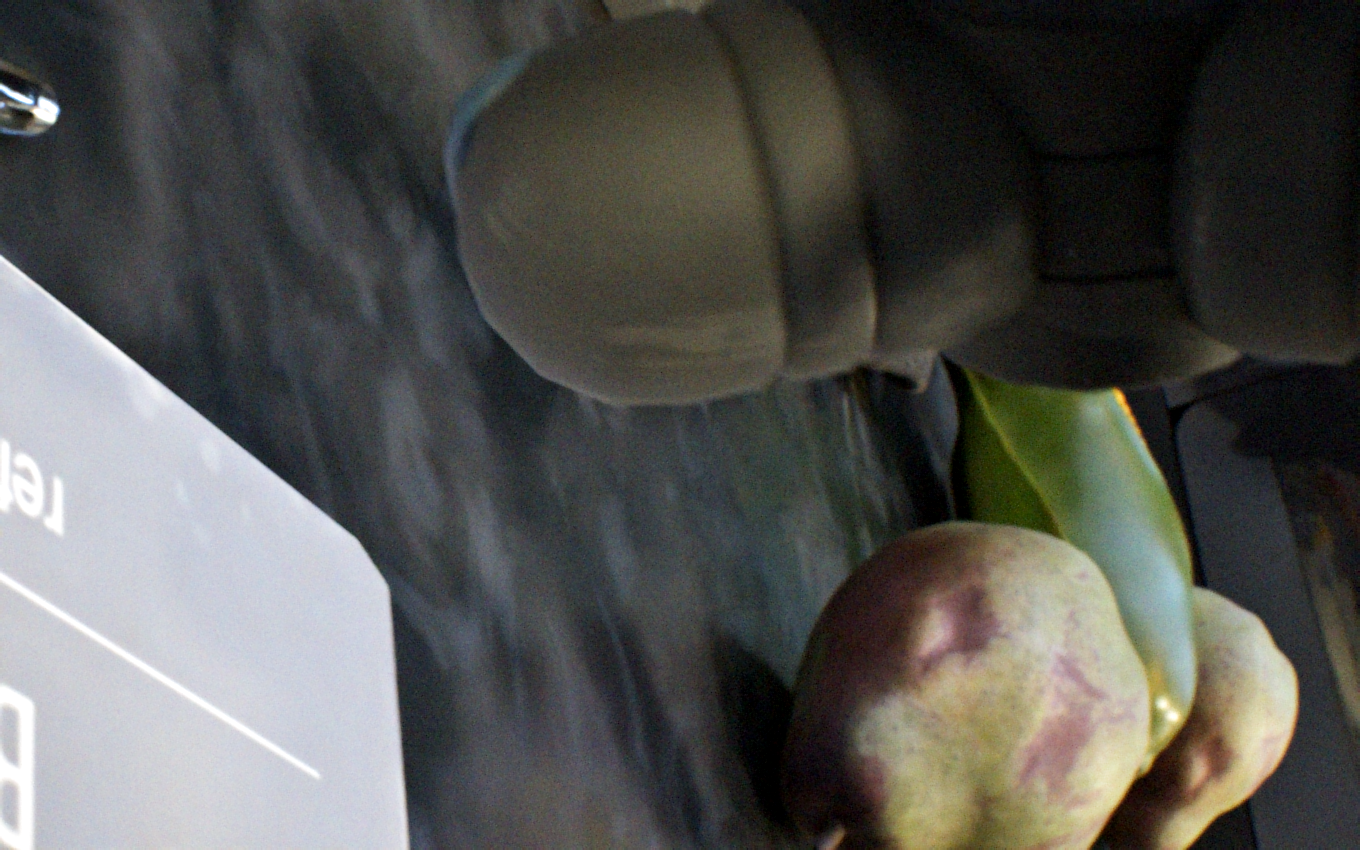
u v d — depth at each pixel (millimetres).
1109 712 507
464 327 434
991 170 123
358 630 246
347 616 244
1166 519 705
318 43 411
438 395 416
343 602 244
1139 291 126
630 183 124
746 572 543
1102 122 122
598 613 455
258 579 230
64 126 329
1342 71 116
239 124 376
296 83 399
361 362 392
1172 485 3528
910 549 523
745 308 125
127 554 210
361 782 237
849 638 515
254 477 234
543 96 128
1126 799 795
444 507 406
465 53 473
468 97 138
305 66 404
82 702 198
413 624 383
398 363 405
